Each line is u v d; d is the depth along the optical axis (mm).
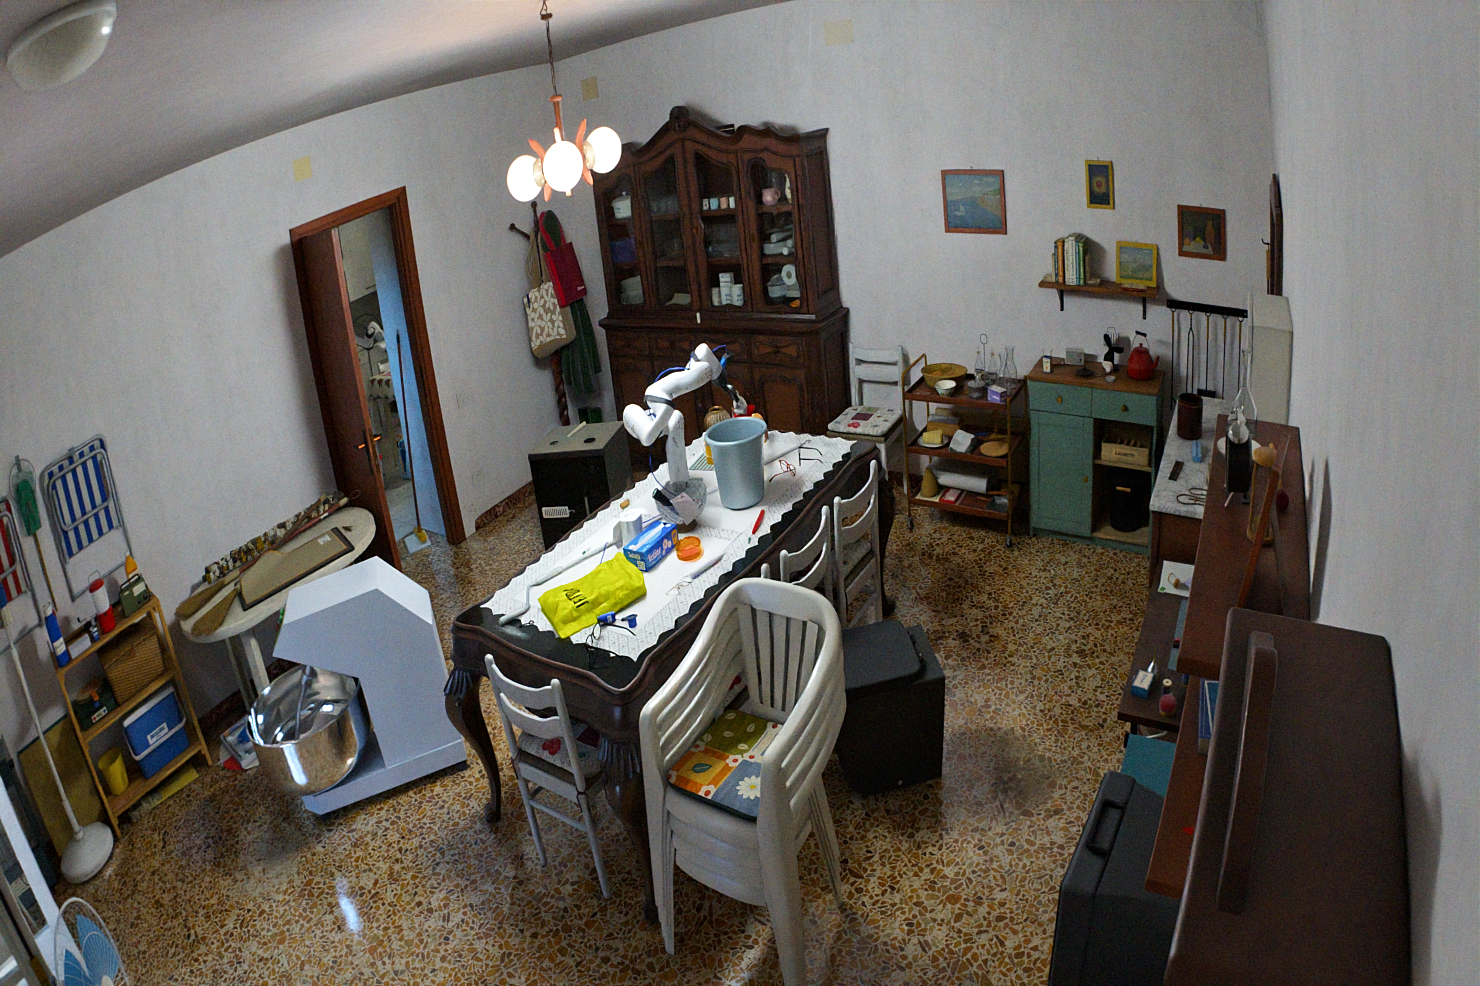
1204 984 342
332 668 3563
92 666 3735
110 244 3605
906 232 5266
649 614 3212
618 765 2839
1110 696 3698
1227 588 1180
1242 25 3590
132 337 3828
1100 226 4509
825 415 5621
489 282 6194
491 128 5995
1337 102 853
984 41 4537
